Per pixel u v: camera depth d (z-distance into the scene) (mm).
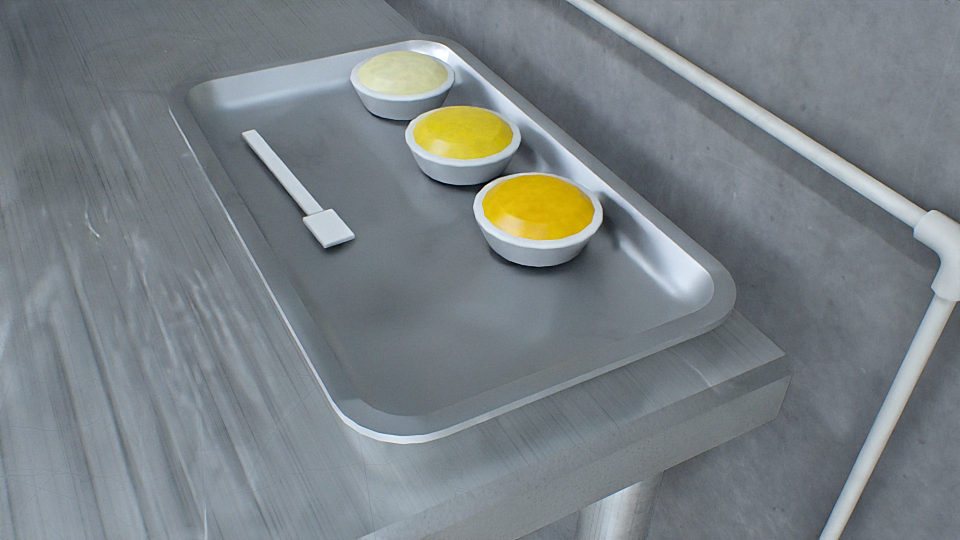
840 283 388
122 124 500
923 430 370
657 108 466
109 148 480
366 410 314
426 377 353
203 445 325
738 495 502
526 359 362
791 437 447
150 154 477
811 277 402
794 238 405
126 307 381
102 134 491
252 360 359
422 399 344
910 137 335
